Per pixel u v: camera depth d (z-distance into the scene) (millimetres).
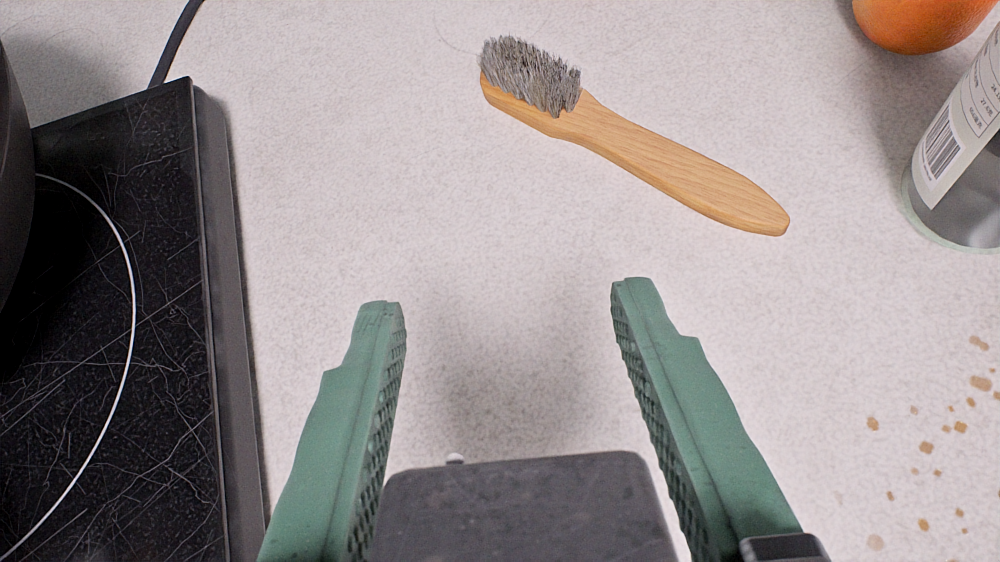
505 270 347
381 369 162
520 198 361
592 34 390
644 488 76
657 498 76
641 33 384
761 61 364
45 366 323
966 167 264
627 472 78
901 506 278
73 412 311
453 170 374
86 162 364
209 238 341
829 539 278
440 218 365
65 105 446
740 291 322
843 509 281
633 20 389
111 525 288
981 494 274
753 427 299
